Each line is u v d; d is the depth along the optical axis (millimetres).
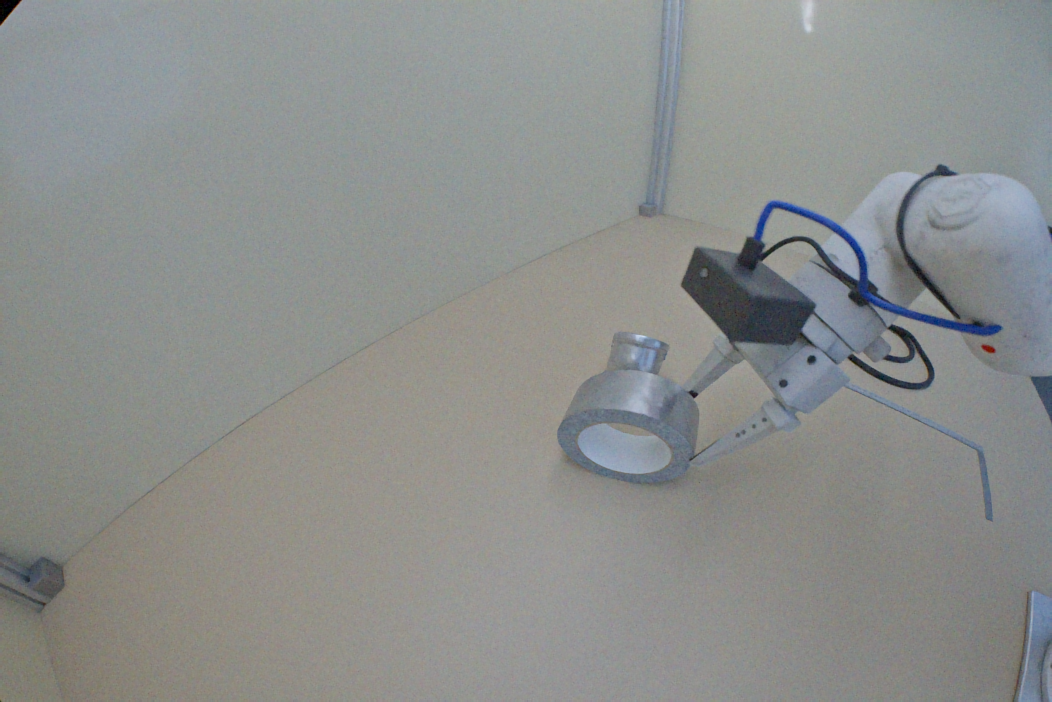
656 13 545
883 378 427
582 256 720
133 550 204
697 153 819
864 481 306
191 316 269
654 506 306
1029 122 228
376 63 278
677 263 707
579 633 218
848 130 551
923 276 132
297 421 374
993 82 237
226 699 125
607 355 473
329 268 386
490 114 440
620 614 229
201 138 194
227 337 313
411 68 312
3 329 92
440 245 507
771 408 219
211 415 324
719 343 278
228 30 142
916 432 351
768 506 297
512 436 370
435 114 378
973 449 314
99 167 127
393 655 194
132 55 90
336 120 291
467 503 308
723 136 748
